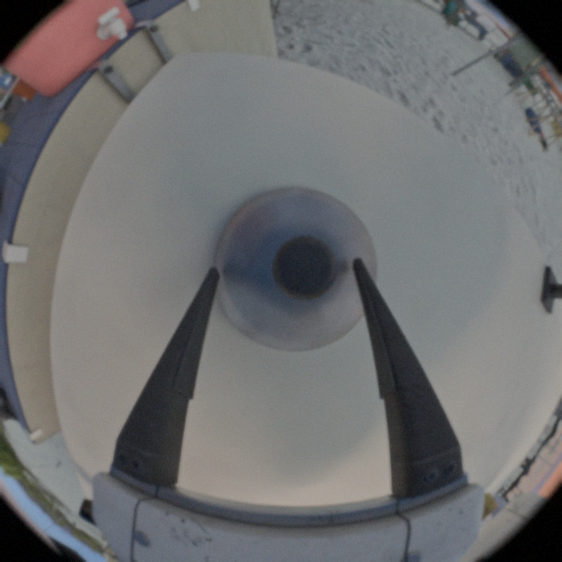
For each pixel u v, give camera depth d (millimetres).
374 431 142
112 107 241
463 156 131
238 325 131
